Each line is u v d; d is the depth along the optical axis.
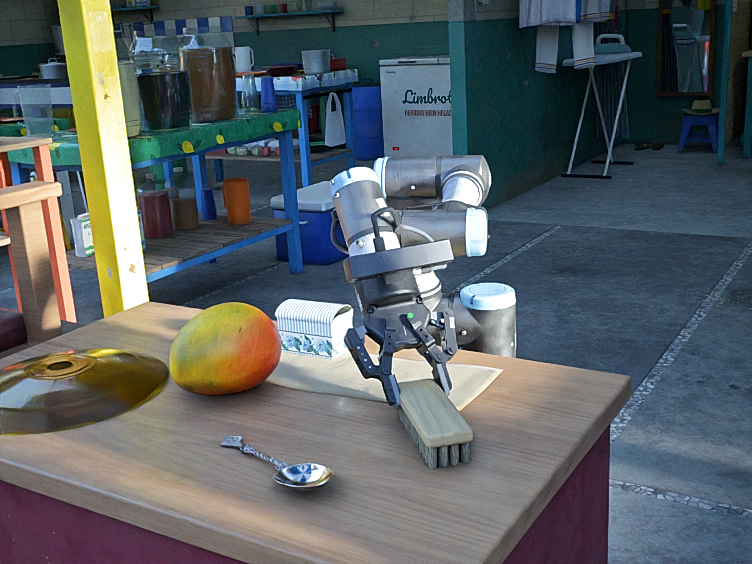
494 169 5.660
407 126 7.384
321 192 4.673
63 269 3.183
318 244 4.528
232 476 0.943
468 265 4.395
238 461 0.975
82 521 0.995
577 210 5.454
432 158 1.370
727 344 3.193
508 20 5.617
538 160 6.290
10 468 1.006
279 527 0.842
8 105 7.441
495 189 5.704
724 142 6.672
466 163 1.348
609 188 6.059
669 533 2.075
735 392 2.799
